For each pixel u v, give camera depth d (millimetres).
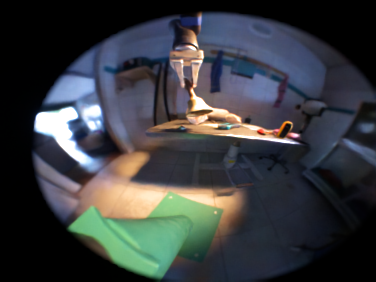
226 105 697
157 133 199
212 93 595
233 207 415
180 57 68
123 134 694
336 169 396
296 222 201
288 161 1069
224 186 604
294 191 501
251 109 735
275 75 403
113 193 293
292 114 761
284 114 769
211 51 233
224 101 664
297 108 418
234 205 431
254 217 325
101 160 538
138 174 561
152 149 1005
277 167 905
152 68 268
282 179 684
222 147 1101
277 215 307
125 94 414
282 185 599
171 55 57
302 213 255
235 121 434
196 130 235
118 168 541
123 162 643
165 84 417
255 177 723
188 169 758
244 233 216
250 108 726
